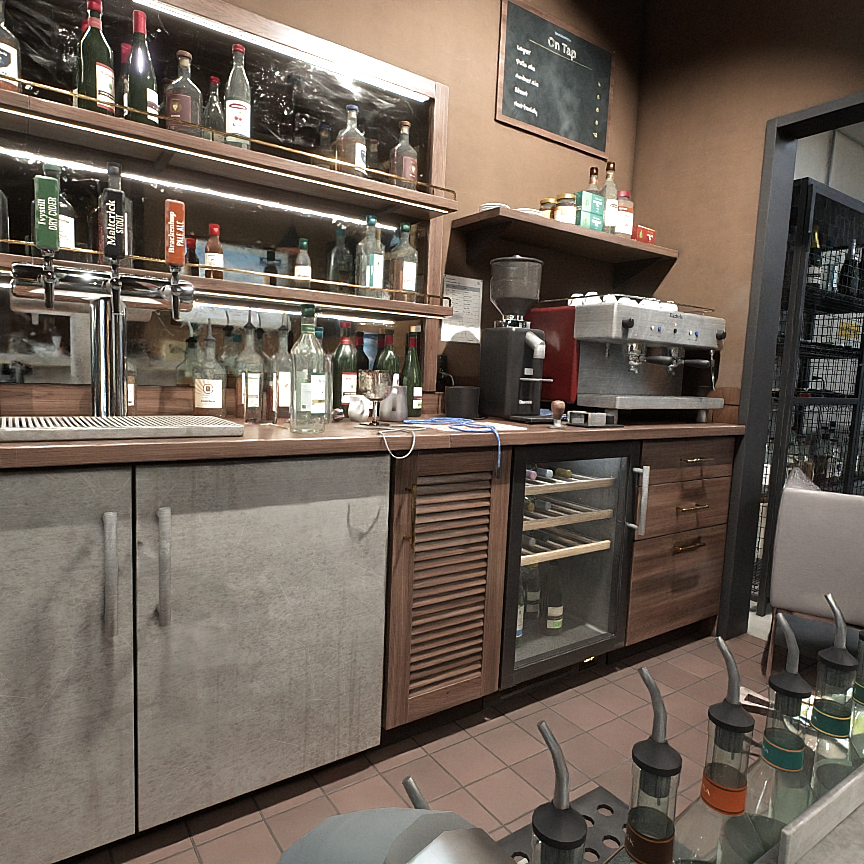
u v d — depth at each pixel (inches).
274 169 68.12
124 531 47.65
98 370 55.96
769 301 96.16
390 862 2.76
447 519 66.12
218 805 57.85
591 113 104.81
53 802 46.93
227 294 66.73
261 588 54.67
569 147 103.43
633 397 84.76
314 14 76.15
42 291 52.75
